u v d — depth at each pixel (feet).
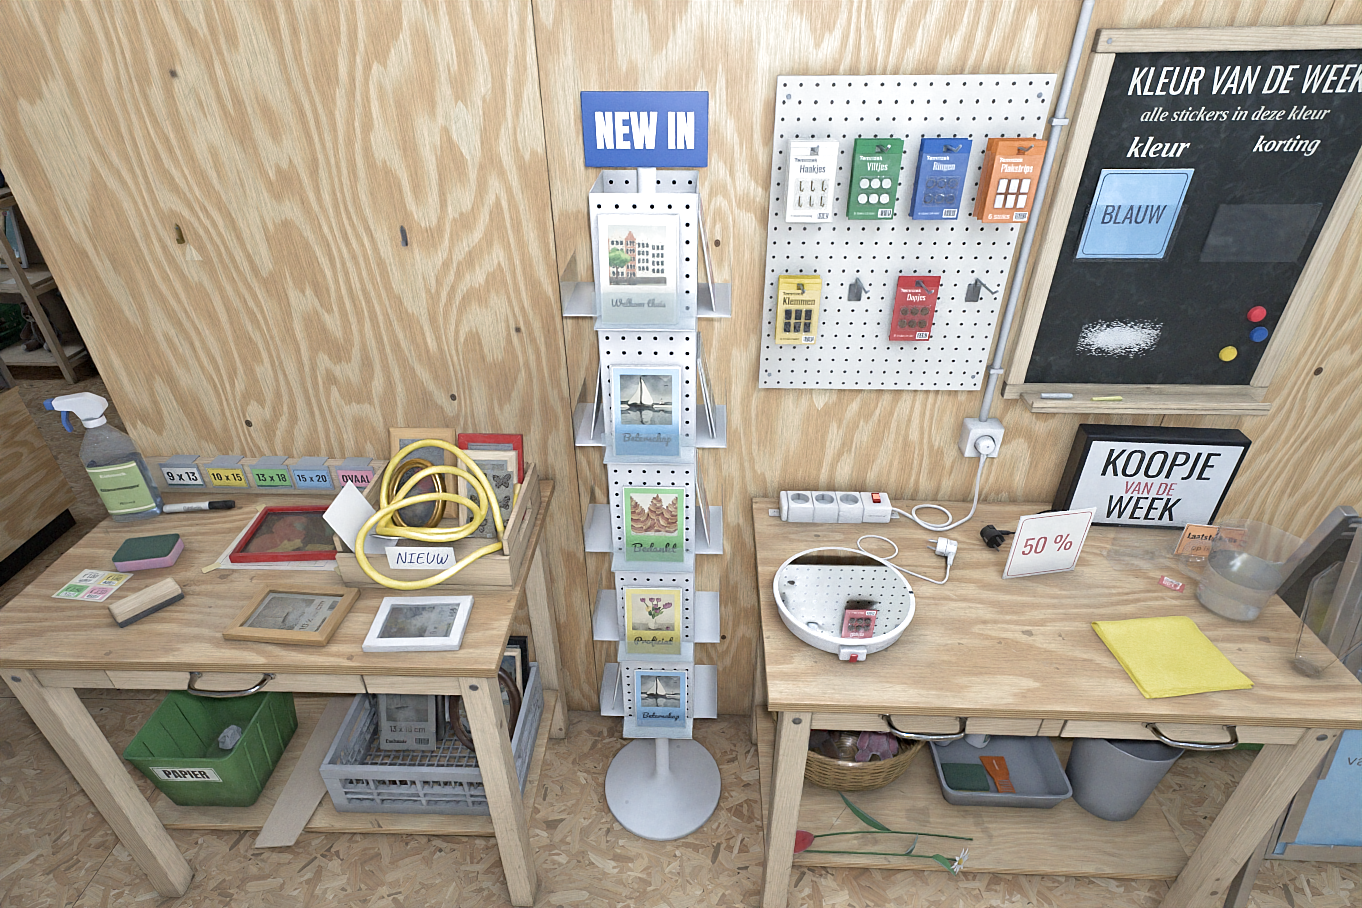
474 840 5.828
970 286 4.469
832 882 5.545
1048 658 4.123
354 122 4.172
